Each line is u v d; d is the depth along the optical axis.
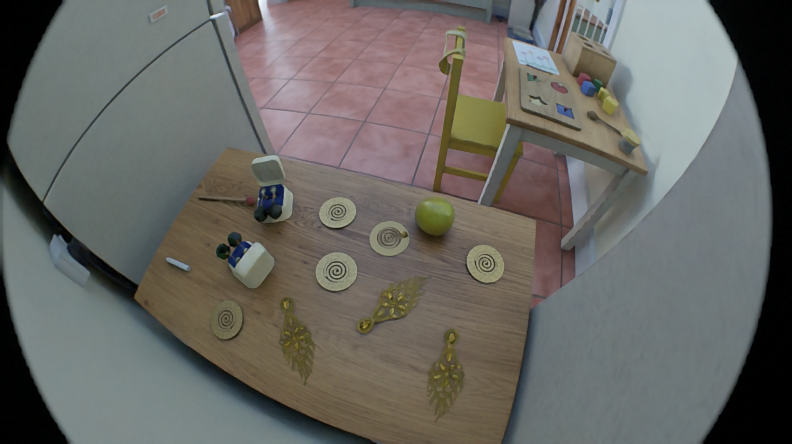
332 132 1.272
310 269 0.429
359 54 1.732
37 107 0.120
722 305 0.059
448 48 1.782
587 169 0.951
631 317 0.164
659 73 0.438
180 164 0.555
